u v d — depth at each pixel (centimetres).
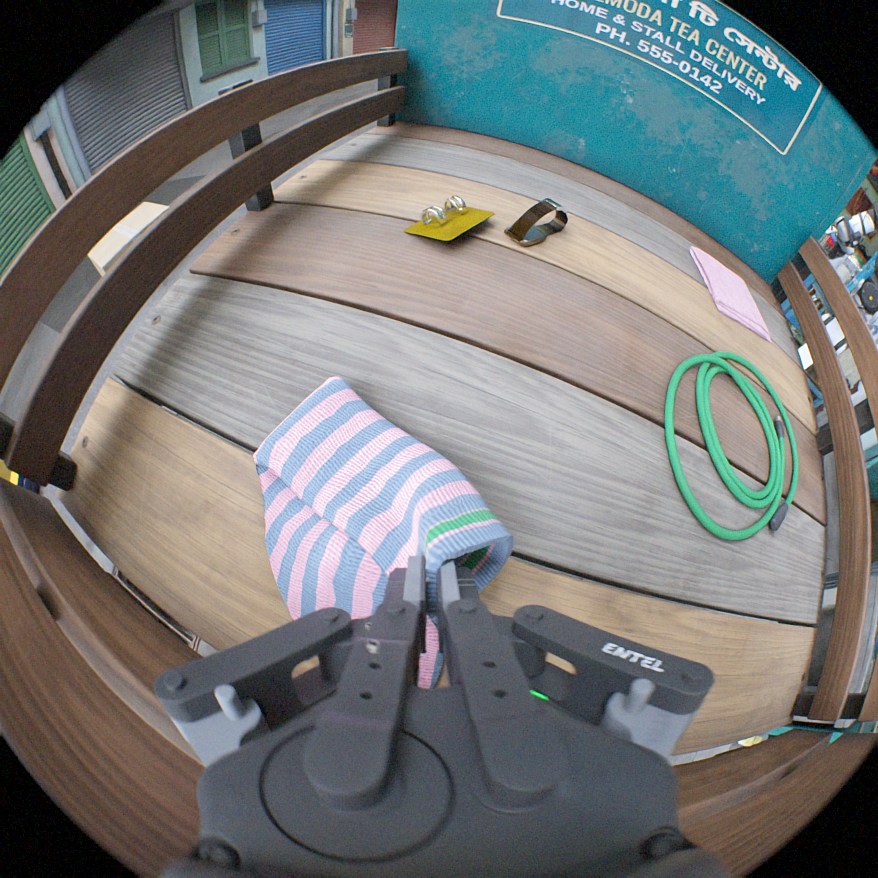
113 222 11.9
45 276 8.2
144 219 98.1
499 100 34.4
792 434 25.2
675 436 23.4
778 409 27.1
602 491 21.2
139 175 11.4
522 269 27.8
